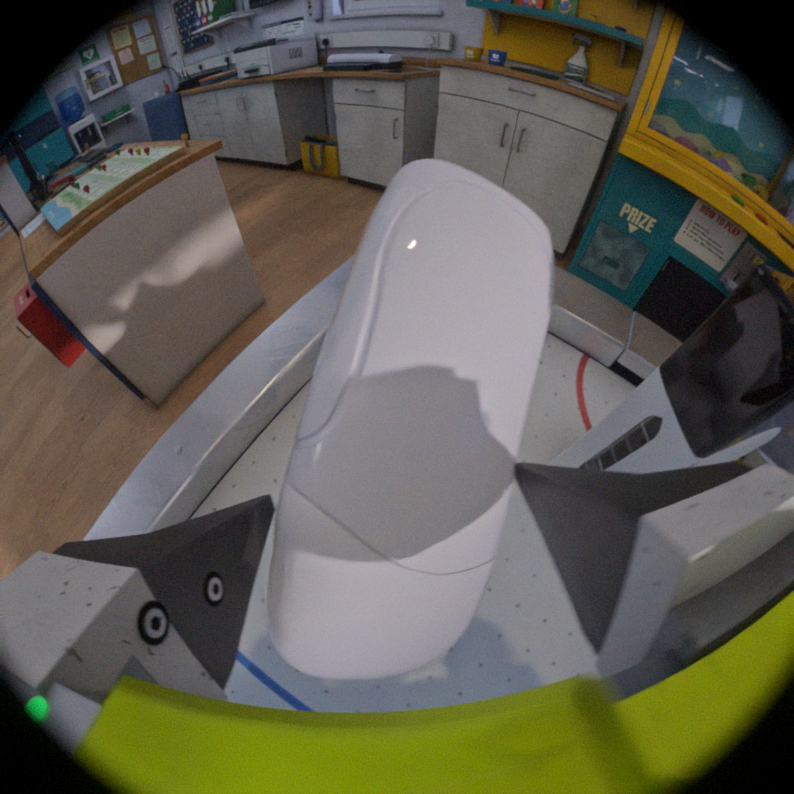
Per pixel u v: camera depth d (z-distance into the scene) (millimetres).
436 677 175
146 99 2062
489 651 183
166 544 54
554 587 203
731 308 79
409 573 82
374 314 87
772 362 64
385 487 81
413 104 1311
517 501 235
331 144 1785
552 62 984
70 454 1001
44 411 1094
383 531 80
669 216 793
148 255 789
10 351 1304
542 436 261
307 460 83
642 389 136
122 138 2166
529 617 194
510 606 198
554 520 73
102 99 1646
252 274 1226
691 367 102
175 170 695
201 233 915
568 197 1236
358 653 77
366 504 80
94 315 720
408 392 85
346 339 87
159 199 711
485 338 93
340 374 85
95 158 995
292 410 269
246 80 1445
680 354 109
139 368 968
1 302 1616
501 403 96
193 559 56
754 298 68
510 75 901
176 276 925
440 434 87
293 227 1682
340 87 1315
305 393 277
